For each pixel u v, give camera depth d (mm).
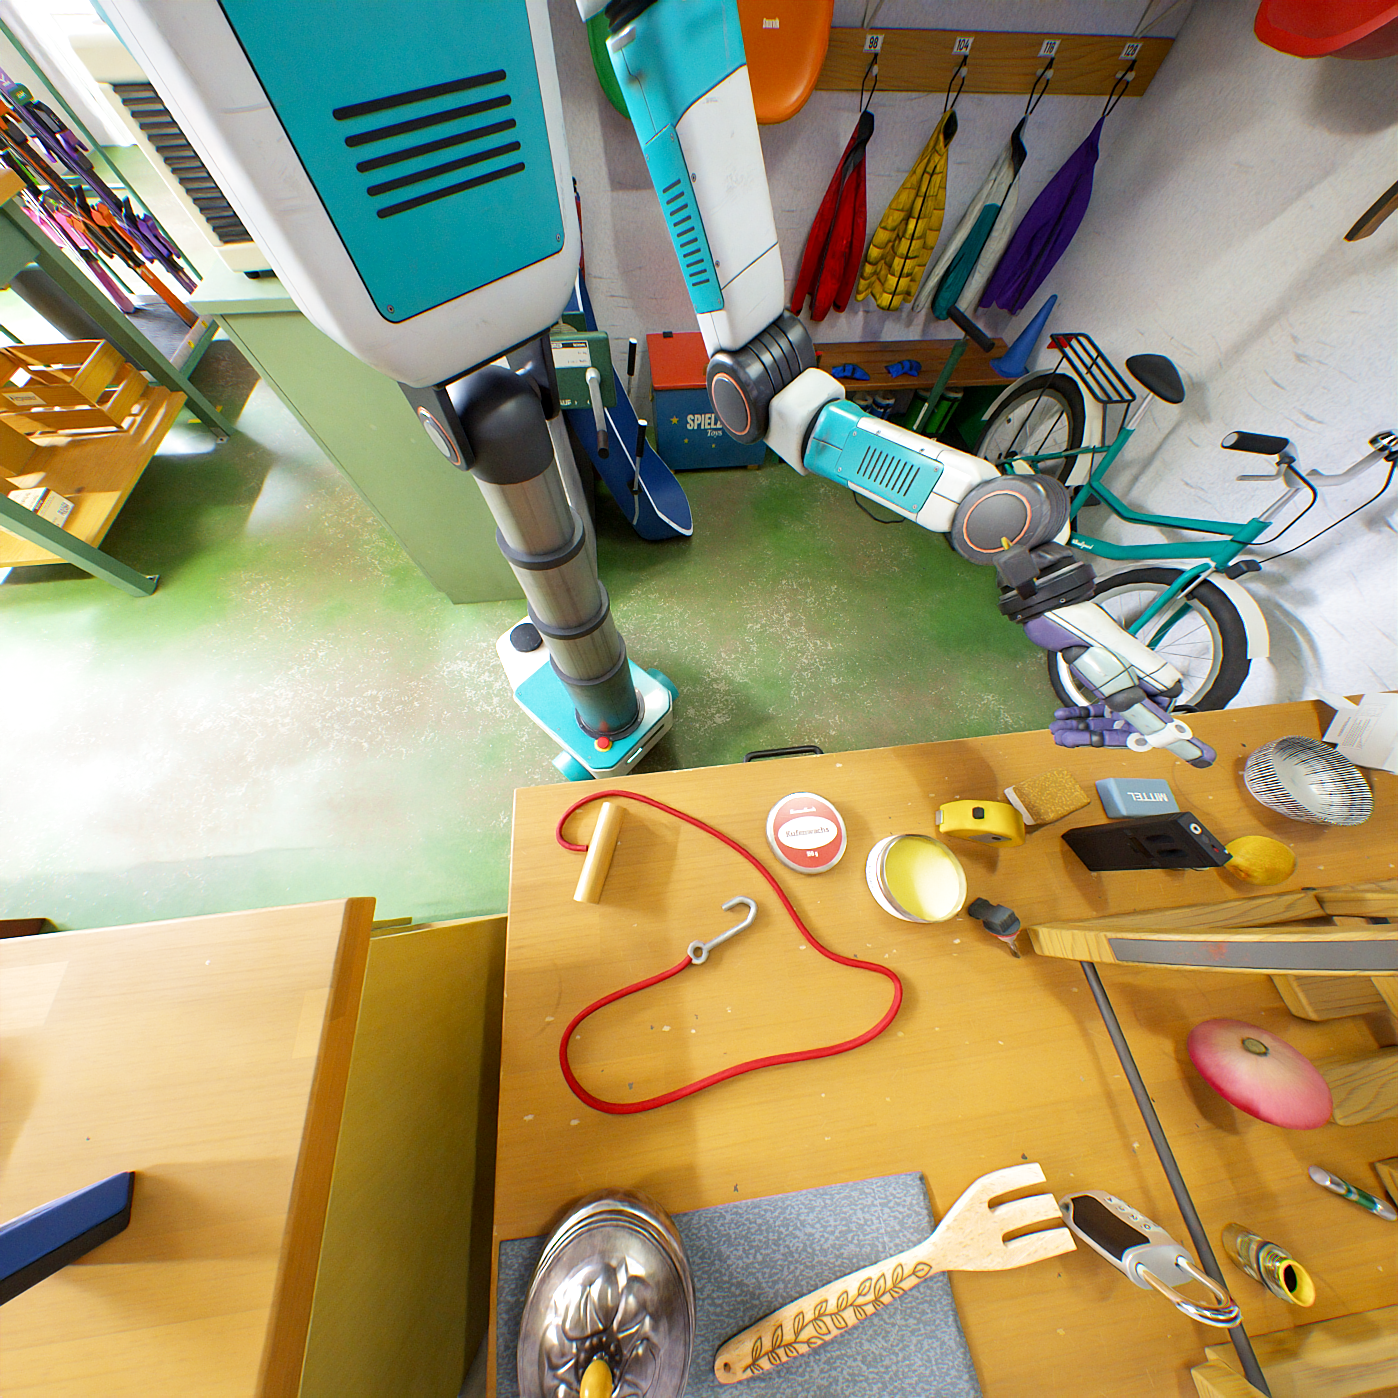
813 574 1637
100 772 1258
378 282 260
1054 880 444
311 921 325
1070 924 408
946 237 1490
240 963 312
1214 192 1114
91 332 1679
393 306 272
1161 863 378
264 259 731
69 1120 274
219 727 1325
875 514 1780
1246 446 789
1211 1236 336
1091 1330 313
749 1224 332
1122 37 1134
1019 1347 309
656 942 412
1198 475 1212
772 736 1358
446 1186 417
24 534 1244
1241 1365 290
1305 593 1034
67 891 1125
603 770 1086
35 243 1302
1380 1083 361
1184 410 1228
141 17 171
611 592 1578
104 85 559
